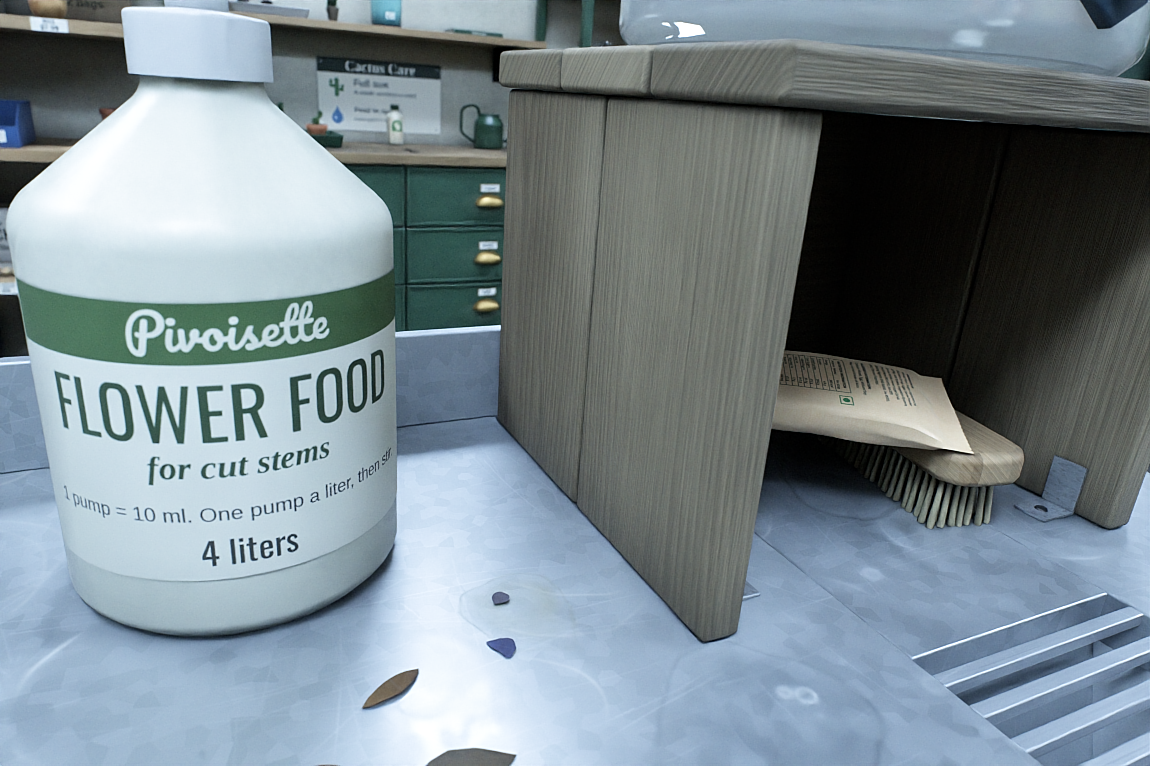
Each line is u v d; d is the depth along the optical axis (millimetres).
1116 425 484
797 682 347
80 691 314
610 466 431
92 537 329
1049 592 427
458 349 573
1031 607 413
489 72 2979
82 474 319
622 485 420
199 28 304
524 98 490
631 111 376
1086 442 502
